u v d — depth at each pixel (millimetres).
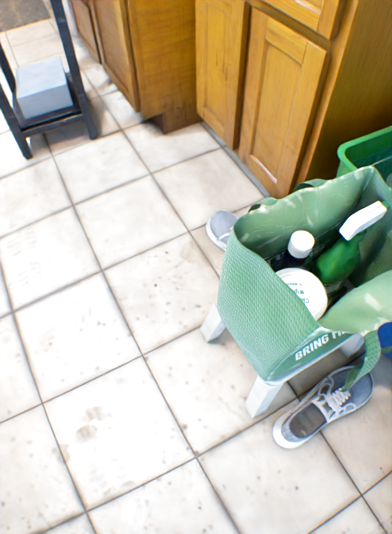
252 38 798
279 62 770
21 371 930
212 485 795
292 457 829
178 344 981
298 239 590
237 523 749
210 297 1055
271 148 978
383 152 850
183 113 1381
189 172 1311
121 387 918
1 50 1224
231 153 1365
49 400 892
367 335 487
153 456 830
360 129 869
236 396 910
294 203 589
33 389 906
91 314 1023
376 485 785
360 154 807
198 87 1184
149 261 1115
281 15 700
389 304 538
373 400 898
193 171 1313
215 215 1134
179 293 1061
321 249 775
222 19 875
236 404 899
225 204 1234
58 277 1083
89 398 900
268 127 942
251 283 547
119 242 1151
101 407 889
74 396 901
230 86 999
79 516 748
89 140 1408
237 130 1115
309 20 617
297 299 469
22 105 1205
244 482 799
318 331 453
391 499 765
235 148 1181
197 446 844
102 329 1000
